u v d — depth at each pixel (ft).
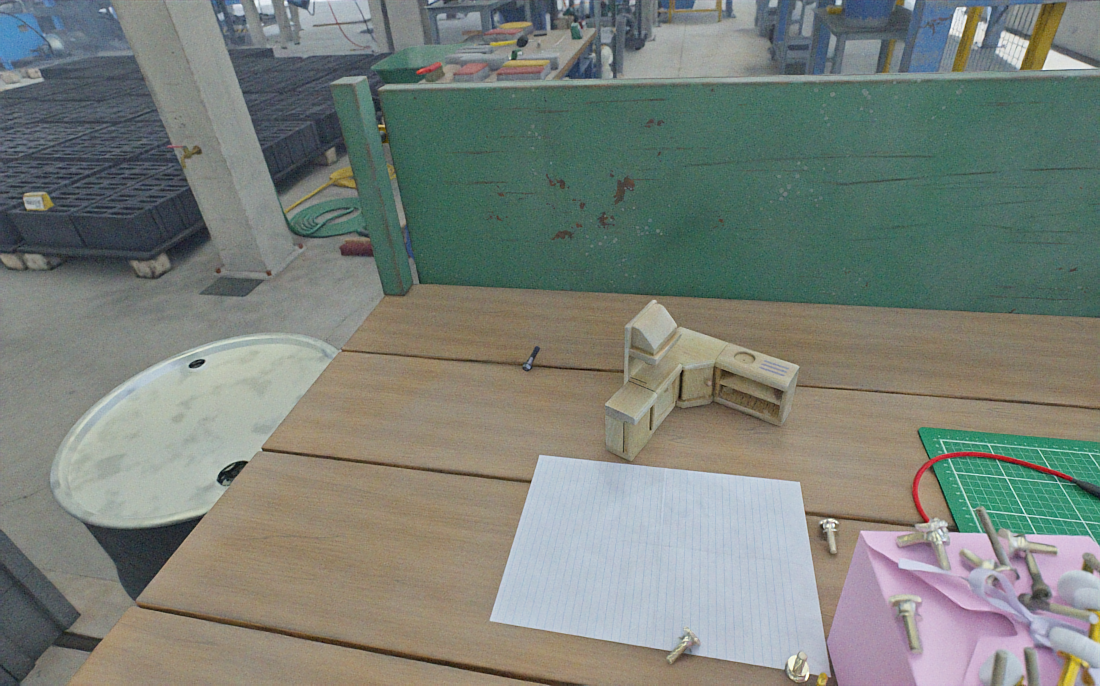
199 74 8.283
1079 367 2.575
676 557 1.950
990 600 1.161
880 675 1.312
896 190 2.739
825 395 2.542
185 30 8.013
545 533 2.063
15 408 7.441
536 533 2.066
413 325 3.213
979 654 1.135
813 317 3.022
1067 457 2.160
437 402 2.680
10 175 12.050
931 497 2.075
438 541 2.071
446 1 17.700
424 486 2.281
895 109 2.553
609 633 1.758
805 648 1.681
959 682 1.125
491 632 1.790
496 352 2.961
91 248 10.267
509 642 1.761
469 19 35.521
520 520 2.115
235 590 1.965
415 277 9.537
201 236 11.486
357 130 2.943
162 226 10.197
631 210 3.067
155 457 3.185
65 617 4.451
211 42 8.454
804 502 2.097
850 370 2.664
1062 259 2.758
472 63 9.215
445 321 3.224
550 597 1.865
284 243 10.280
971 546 1.343
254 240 9.594
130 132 14.268
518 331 3.099
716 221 3.006
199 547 2.116
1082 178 2.553
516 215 3.219
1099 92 2.369
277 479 2.360
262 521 2.193
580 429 2.478
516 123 2.935
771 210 2.915
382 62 14.315
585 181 3.031
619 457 2.335
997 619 1.205
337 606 1.894
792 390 2.364
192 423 3.393
